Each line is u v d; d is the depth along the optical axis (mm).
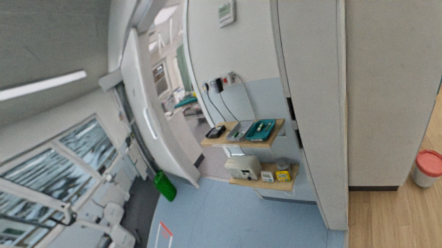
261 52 493
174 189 1142
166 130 861
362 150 1055
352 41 600
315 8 244
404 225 1152
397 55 632
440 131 2123
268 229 1105
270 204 1286
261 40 459
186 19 247
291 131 768
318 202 820
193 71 483
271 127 595
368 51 629
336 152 532
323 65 336
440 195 1340
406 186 1443
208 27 354
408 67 667
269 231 1093
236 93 609
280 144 832
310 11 248
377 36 578
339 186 677
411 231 1107
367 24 543
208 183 1387
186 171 1123
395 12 494
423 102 791
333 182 656
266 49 487
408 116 859
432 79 696
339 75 353
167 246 562
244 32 423
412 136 959
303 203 1308
